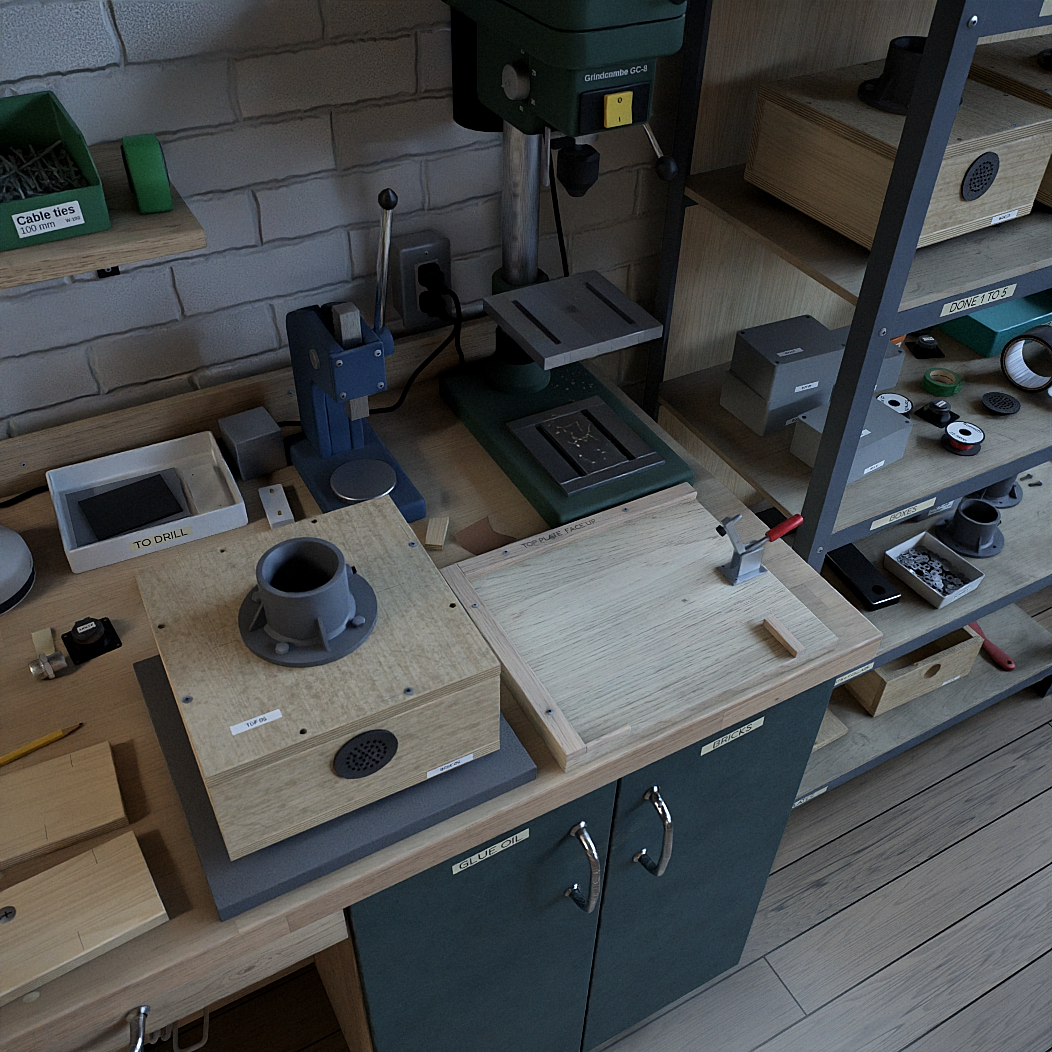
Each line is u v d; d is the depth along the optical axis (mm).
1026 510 1929
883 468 1444
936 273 1182
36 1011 793
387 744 852
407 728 856
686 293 1572
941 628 1720
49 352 1215
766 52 1375
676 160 1341
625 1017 1529
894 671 2064
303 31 1138
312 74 1171
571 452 1277
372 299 1388
